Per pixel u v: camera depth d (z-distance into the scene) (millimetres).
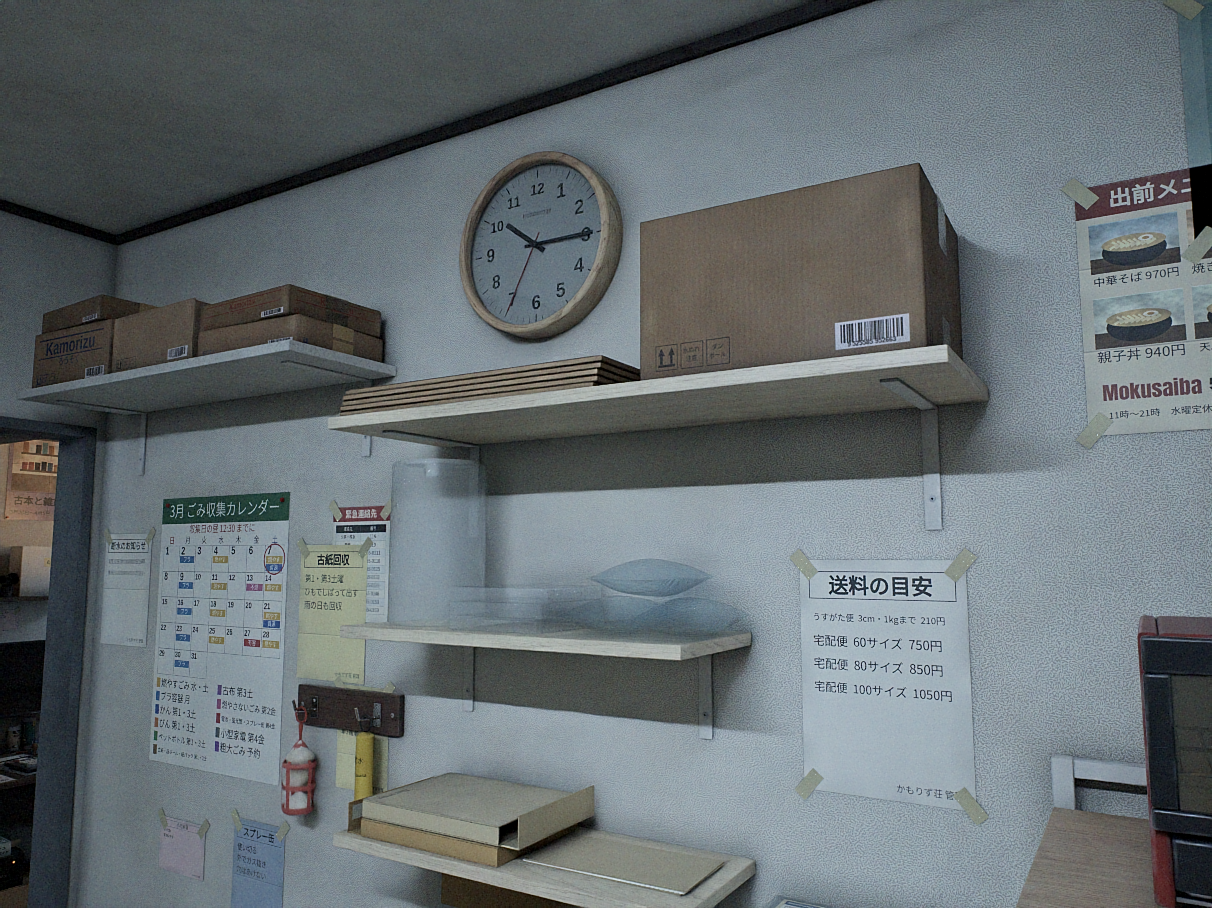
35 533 4109
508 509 1454
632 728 1297
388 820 1255
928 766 1079
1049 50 1084
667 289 1050
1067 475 1030
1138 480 993
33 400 1869
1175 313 988
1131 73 1035
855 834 1117
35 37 1328
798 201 976
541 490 1422
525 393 1139
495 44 1346
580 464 1388
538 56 1378
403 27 1303
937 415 1109
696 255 1034
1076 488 1024
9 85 1464
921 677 1092
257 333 1489
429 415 1213
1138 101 1028
